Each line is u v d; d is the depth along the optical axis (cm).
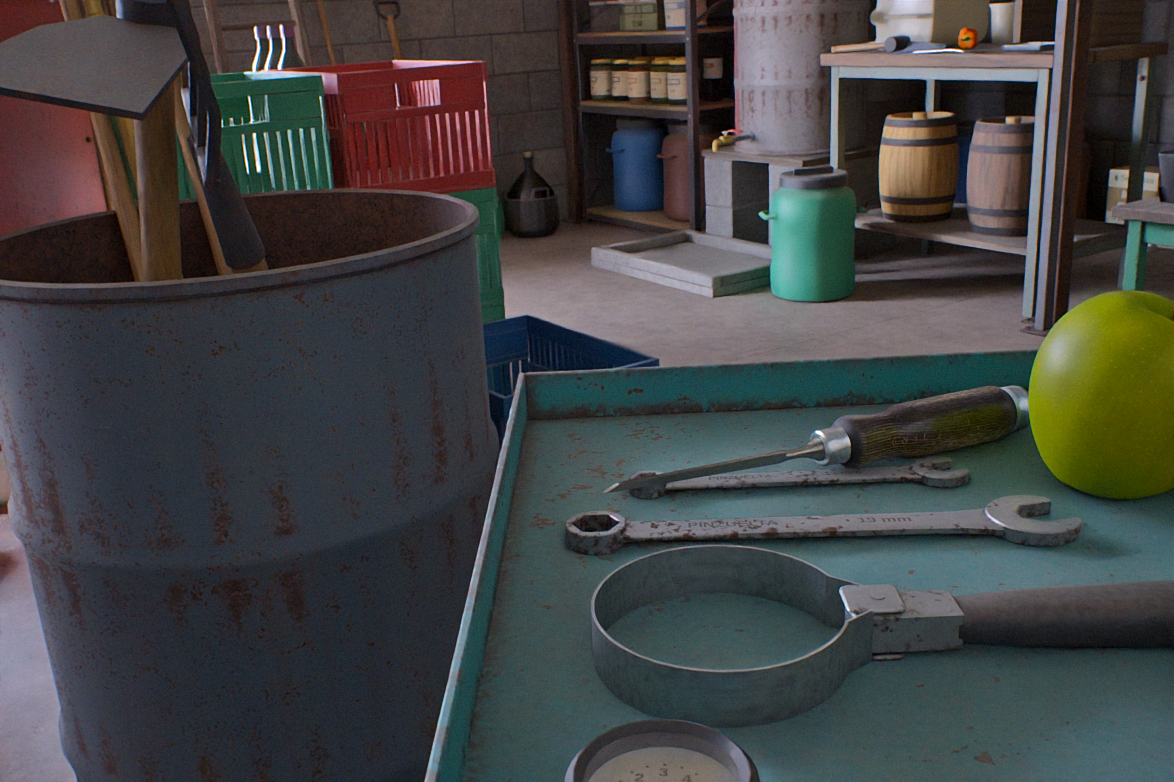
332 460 117.3
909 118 437.8
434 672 131.8
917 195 442.8
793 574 47.0
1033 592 43.6
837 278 430.8
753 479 58.9
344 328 114.7
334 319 113.9
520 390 67.1
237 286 108.2
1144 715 39.2
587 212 619.4
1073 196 376.2
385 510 122.2
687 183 556.9
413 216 154.9
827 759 37.9
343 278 113.5
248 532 116.1
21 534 124.6
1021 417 62.9
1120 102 516.7
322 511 118.2
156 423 111.9
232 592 117.8
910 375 69.5
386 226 158.5
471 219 130.8
